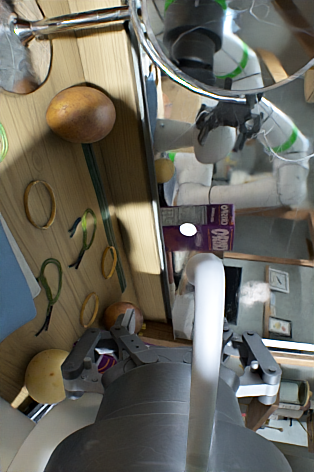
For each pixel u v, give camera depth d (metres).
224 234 0.445
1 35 0.209
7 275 0.243
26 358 0.321
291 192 0.364
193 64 0.214
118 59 0.340
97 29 0.318
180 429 0.080
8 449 0.185
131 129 0.409
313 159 0.324
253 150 0.339
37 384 0.289
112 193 0.504
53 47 0.296
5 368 0.286
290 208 0.381
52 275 0.364
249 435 0.084
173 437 0.077
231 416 0.111
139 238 0.566
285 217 0.394
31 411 0.307
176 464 0.067
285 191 0.366
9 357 0.292
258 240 0.436
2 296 0.242
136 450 0.073
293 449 1.638
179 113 0.331
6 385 0.287
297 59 0.200
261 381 0.163
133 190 0.488
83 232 0.430
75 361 0.175
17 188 0.284
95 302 0.495
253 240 0.438
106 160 0.459
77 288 0.430
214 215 0.425
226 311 0.586
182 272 0.534
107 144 0.437
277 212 0.392
